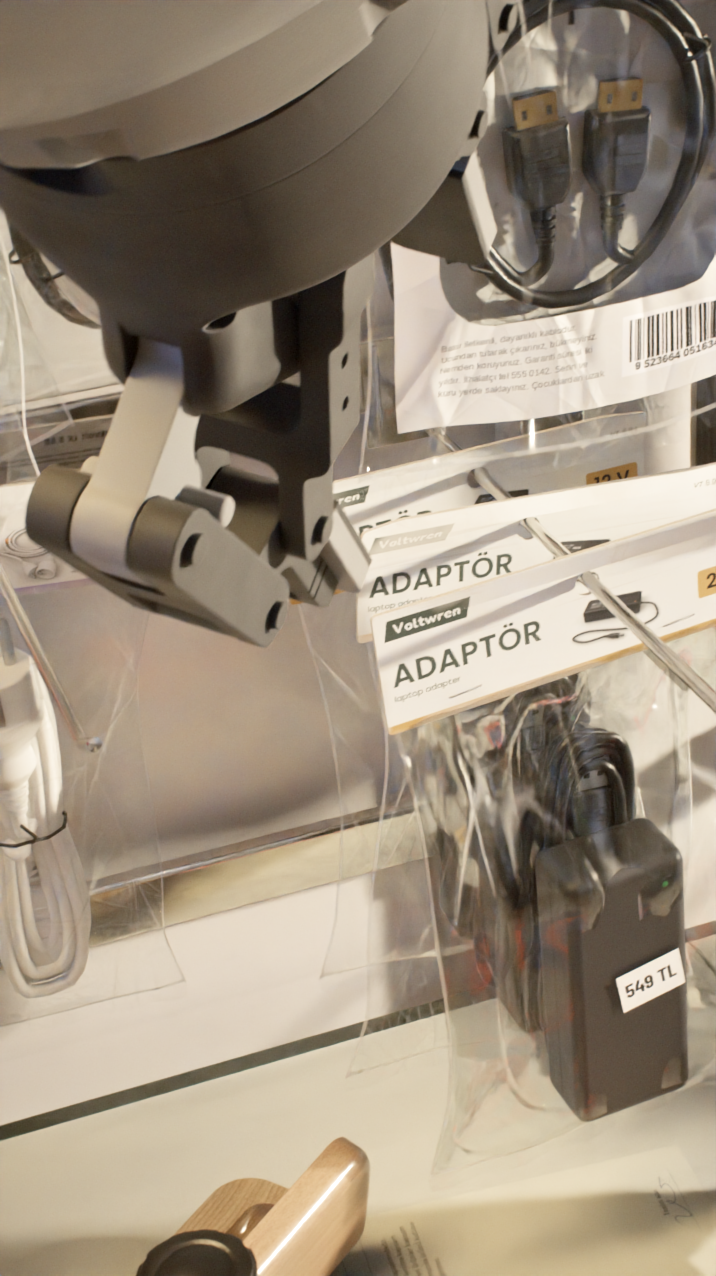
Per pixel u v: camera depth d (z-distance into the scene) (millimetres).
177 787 931
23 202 277
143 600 356
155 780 925
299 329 329
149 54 142
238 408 351
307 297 324
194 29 141
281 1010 1006
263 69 223
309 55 226
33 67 134
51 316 817
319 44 225
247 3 141
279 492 357
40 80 138
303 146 261
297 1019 1012
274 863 939
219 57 156
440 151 287
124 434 314
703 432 846
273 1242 773
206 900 935
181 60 148
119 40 136
